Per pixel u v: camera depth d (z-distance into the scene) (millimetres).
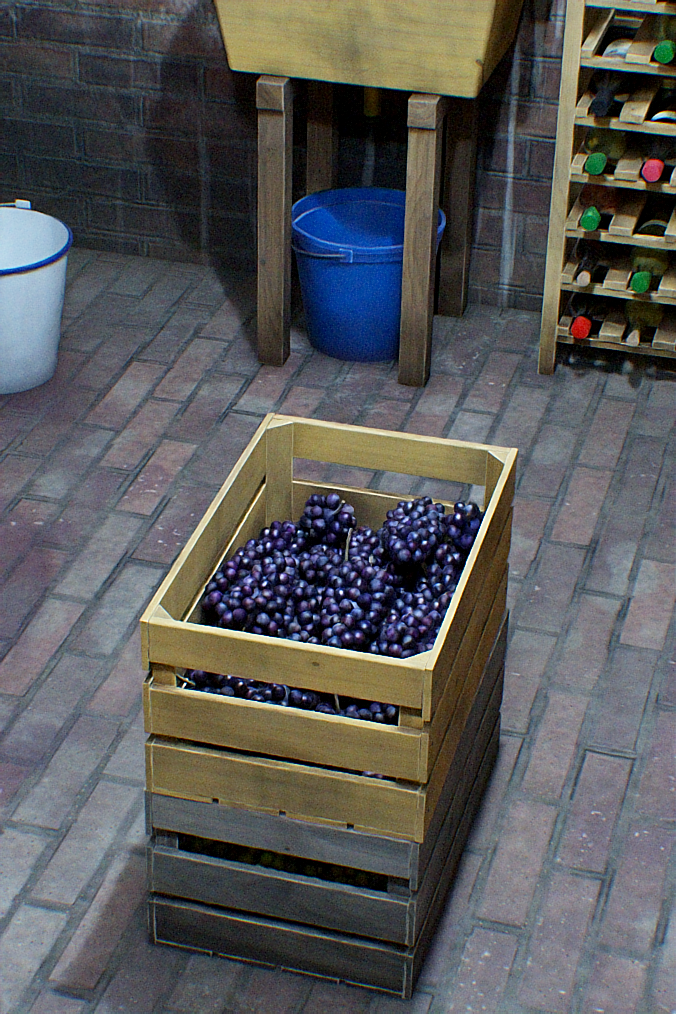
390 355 3873
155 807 2413
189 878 2454
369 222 3975
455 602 2319
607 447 3614
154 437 3613
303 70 3561
